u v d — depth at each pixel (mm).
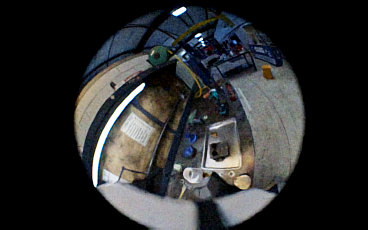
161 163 577
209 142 550
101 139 163
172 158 676
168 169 595
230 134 460
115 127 360
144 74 428
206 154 495
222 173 331
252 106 1204
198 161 508
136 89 405
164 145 670
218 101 496
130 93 361
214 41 10519
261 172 464
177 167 571
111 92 363
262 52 804
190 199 300
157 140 632
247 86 1563
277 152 398
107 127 217
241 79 1904
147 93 668
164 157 624
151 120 643
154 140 609
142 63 683
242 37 1353
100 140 155
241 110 493
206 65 4641
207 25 2552
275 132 576
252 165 233
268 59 773
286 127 374
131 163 375
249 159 269
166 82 926
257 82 1301
